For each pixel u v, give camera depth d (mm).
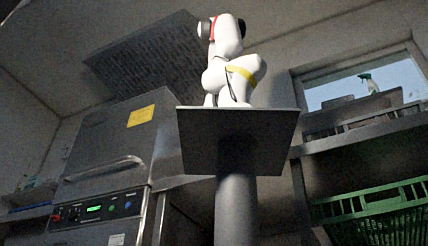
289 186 1464
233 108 873
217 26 1296
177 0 2747
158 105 1819
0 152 3060
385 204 1026
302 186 1175
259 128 926
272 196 1538
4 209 2923
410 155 1266
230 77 1175
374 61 2466
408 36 2361
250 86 1135
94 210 1527
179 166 1784
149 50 2373
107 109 2058
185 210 1677
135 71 2535
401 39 2385
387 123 1134
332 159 1295
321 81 2743
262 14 2828
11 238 1922
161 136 1700
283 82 2581
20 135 3343
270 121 902
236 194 823
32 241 1812
